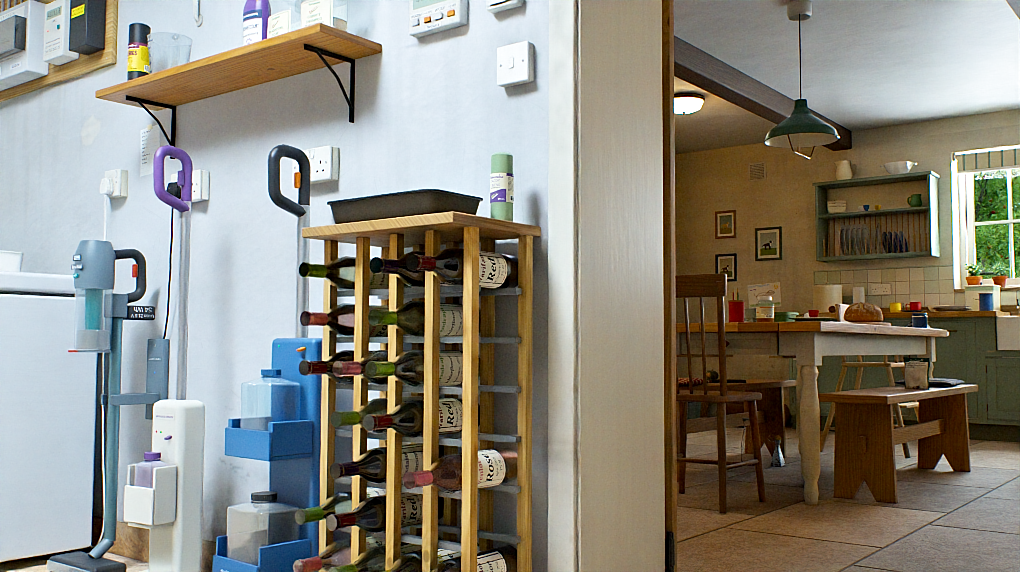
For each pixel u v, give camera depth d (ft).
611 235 6.755
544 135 6.679
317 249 8.074
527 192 6.742
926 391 14.285
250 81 8.563
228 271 8.822
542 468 6.534
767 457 18.507
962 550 10.038
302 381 7.376
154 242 9.593
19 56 10.906
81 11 10.160
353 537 6.508
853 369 23.917
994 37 18.317
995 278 24.001
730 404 25.620
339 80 7.757
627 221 6.935
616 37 6.906
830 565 9.321
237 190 8.800
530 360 6.438
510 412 6.728
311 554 7.221
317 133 8.154
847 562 9.456
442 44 7.313
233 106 8.909
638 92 7.128
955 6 16.672
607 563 6.562
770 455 18.861
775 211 27.463
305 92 8.279
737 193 28.208
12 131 11.602
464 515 5.920
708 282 12.318
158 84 8.675
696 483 14.905
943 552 9.935
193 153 9.260
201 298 9.057
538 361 6.606
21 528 8.975
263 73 8.309
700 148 28.626
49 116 11.050
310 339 7.356
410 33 7.390
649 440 7.072
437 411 6.176
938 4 16.577
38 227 11.080
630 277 6.940
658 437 7.179
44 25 10.965
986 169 24.230
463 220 5.922
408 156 7.475
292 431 7.123
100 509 9.927
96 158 10.354
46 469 9.179
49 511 9.188
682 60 18.497
